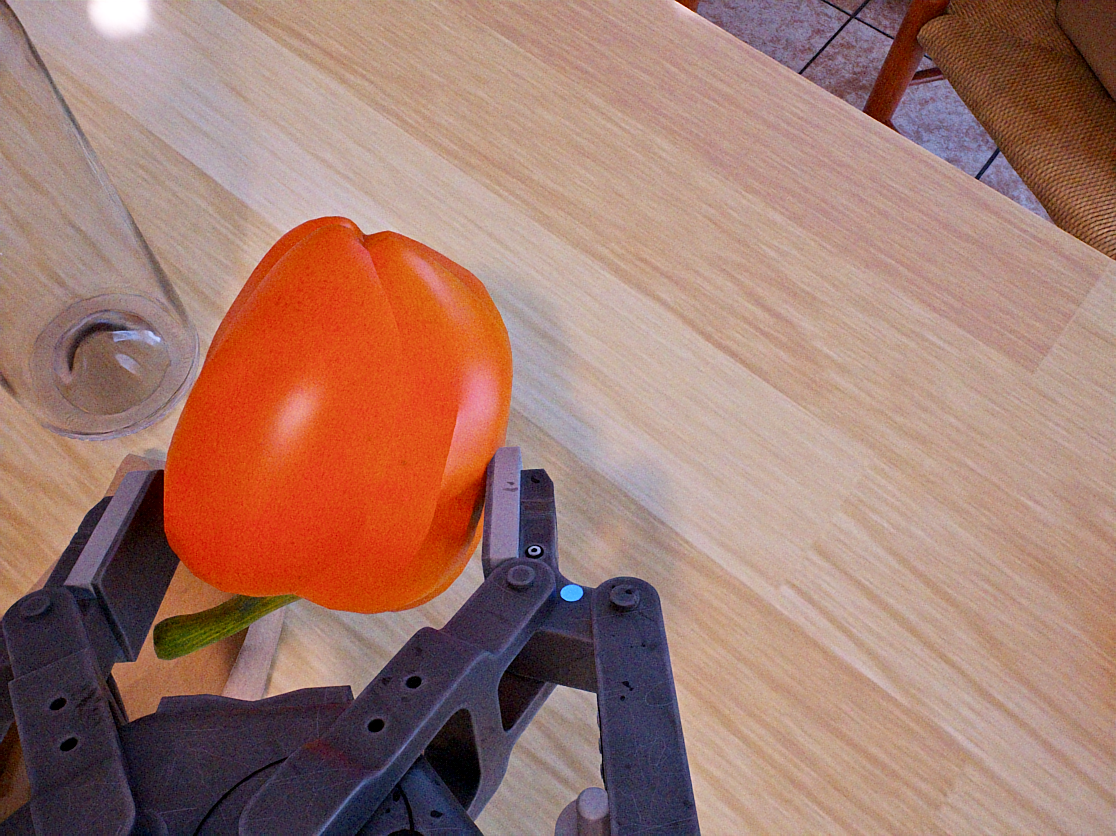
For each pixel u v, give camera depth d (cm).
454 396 19.0
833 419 38.0
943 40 101.1
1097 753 32.8
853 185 43.1
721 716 32.8
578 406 37.8
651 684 15.1
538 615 16.7
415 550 19.3
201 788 14.2
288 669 32.9
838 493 36.6
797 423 37.8
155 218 40.8
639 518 35.8
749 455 37.1
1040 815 31.9
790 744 32.5
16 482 35.5
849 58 160.5
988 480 37.1
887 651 34.1
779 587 34.9
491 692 15.9
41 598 17.4
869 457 37.3
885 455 37.4
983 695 33.5
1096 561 35.8
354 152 42.8
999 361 39.4
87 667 15.5
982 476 37.2
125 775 13.5
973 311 40.5
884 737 32.8
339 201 41.6
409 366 18.8
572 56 45.8
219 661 31.4
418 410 18.9
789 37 162.1
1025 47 101.4
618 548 35.3
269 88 44.2
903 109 156.1
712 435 37.5
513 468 20.0
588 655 16.8
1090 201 92.0
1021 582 35.4
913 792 32.0
